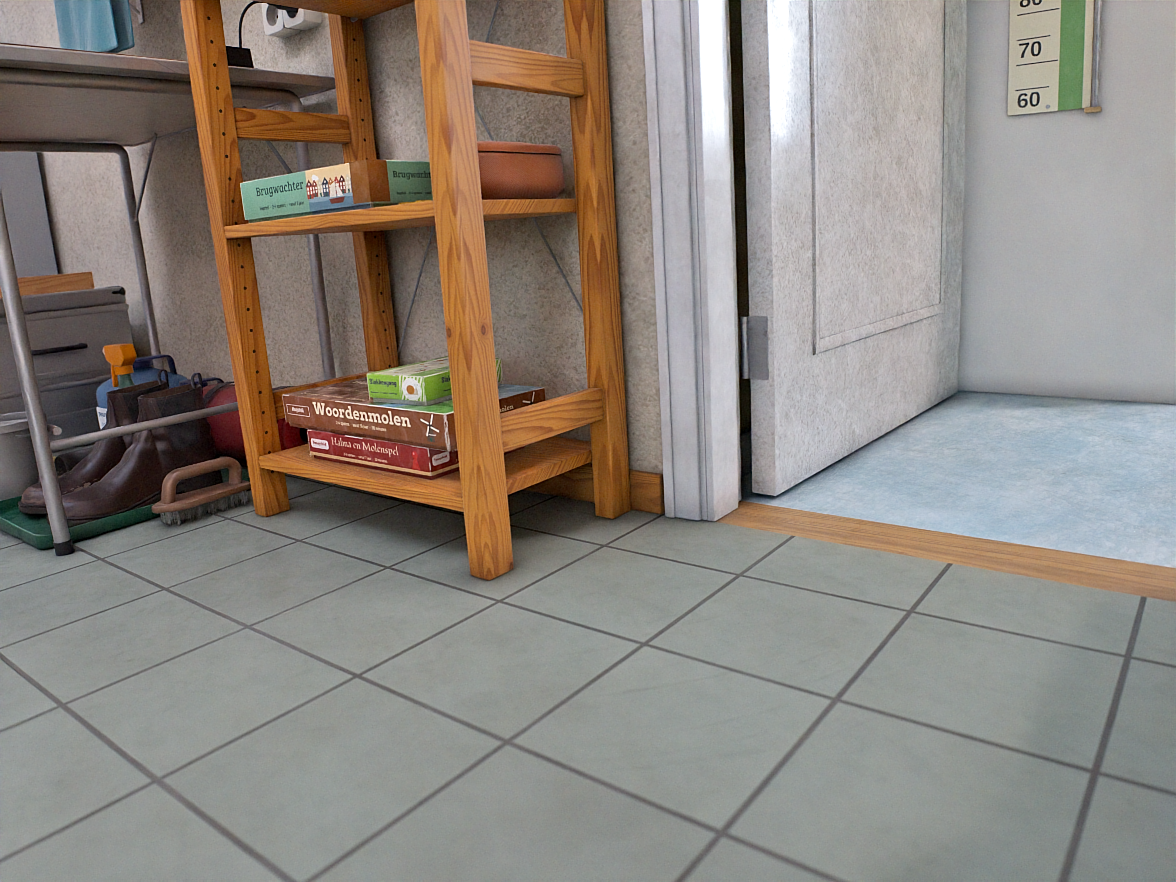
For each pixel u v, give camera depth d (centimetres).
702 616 89.2
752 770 63.1
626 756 65.9
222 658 86.1
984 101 176.9
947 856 52.8
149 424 128.8
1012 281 181.6
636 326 118.6
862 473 135.4
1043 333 180.0
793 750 65.2
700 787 61.6
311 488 147.3
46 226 233.7
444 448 107.0
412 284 145.7
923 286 164.2
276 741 70.7
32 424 115.6
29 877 55.4
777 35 111.4
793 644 81.9
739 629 85.7
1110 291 170.3
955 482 127.7
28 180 228.7
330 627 92.0
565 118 118.2
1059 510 112.8
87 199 218.8
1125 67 159.7
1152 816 54.5
